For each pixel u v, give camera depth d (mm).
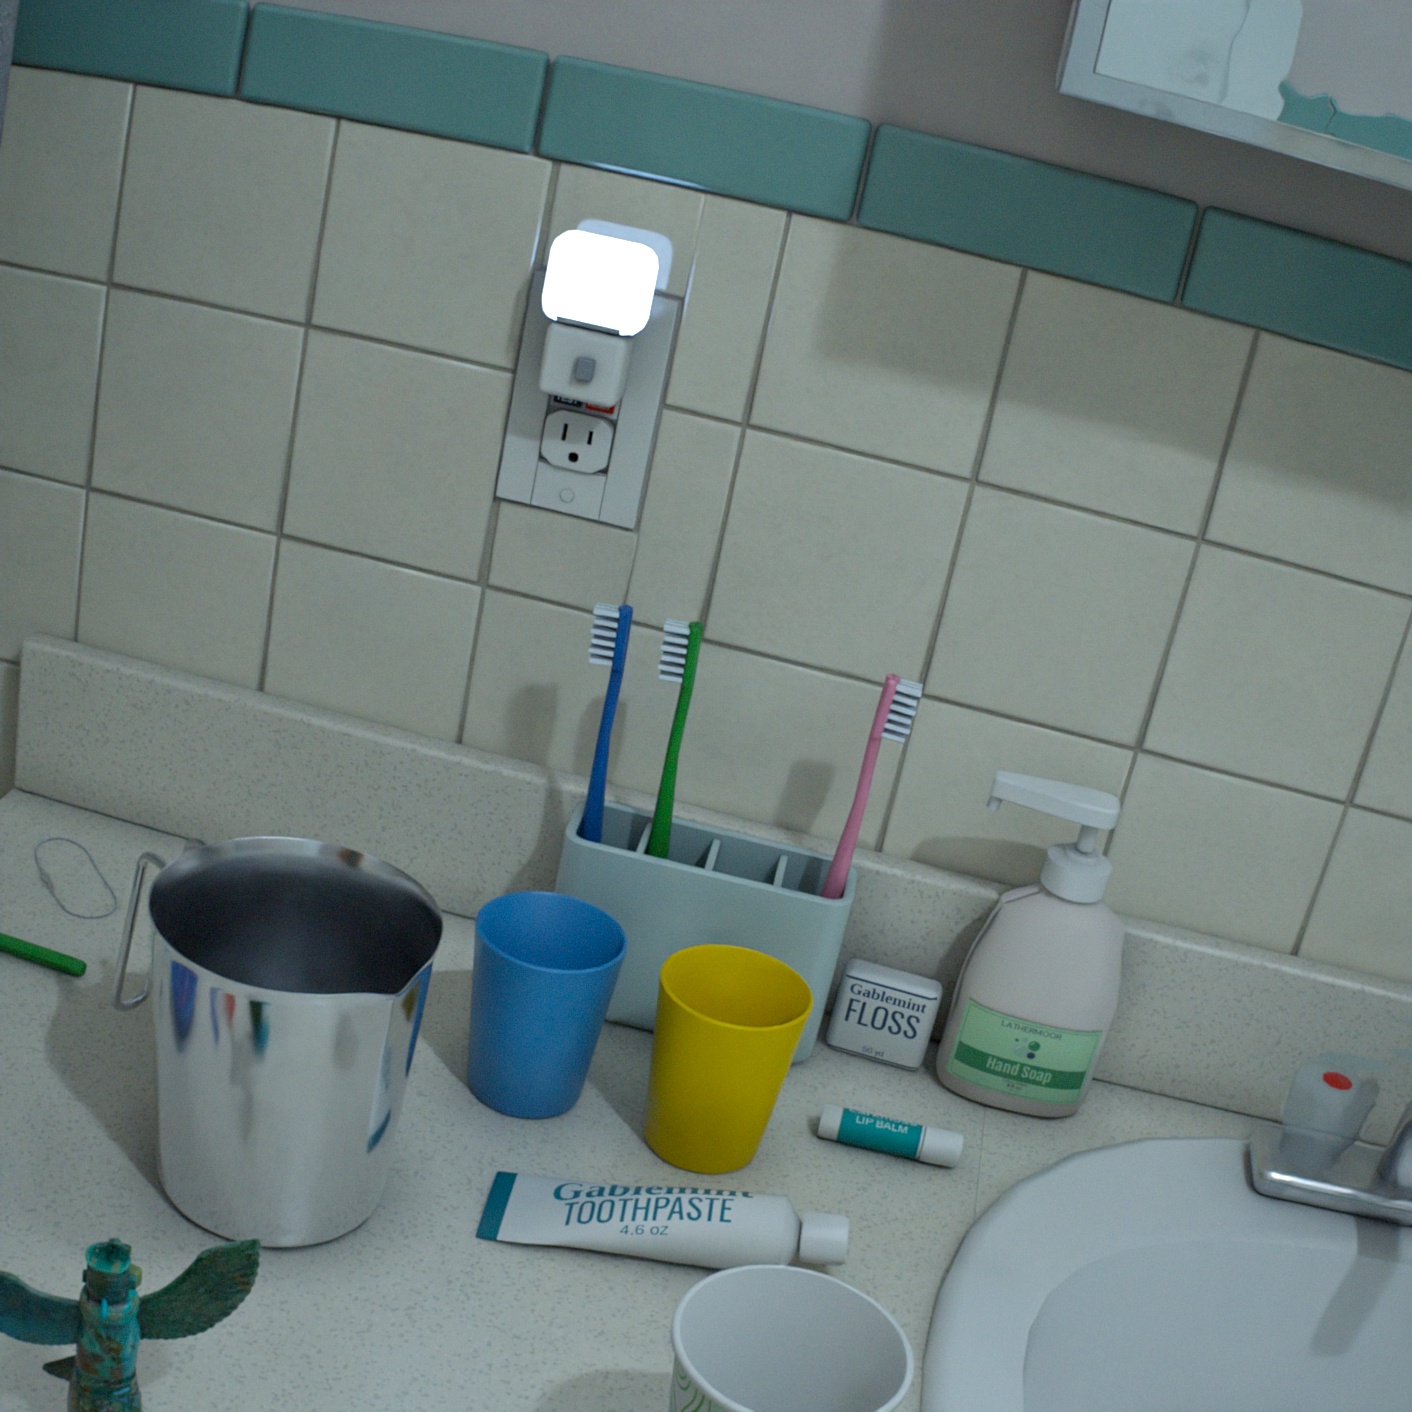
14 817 1024
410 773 1005
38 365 979
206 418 975
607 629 919
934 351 904
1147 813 971
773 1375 665
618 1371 744
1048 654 949
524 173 904
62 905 956
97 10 901
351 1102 740
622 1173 862
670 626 911
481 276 926
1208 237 860
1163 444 902
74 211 945
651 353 924
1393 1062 975
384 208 920
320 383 958
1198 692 943
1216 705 944
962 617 949
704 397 930
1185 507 911
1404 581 906
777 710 983
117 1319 595
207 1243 759
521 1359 739
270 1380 698
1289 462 895
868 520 939
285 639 1013
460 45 882
